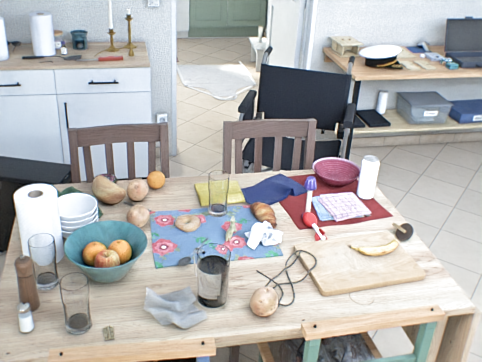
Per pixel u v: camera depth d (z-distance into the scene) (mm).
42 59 3287
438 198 3774
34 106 3284
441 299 1746
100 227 1844
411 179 3987
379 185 3893
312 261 1848
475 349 2600
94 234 1834
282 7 4403
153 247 1907
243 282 1776
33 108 3288
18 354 1484
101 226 1845
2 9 3445
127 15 3475
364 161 2186
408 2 3937
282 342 1968
